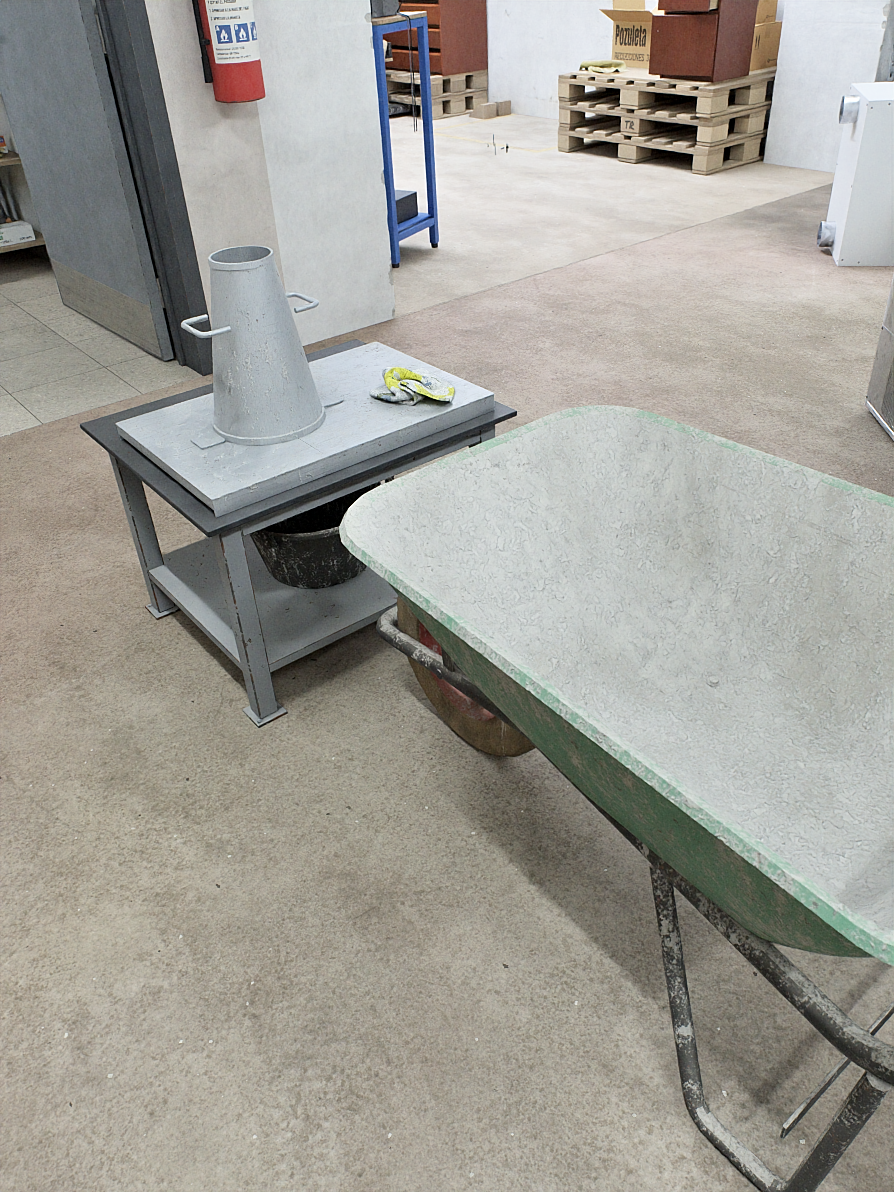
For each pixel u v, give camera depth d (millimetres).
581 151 6081
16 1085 1247
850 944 764
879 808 1172
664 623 1414
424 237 4583
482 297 3799
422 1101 1202
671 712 1329
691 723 1309
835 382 2945
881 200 3723
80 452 2806
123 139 2976
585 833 1539
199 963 1379
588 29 6581
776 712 1319
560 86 5902
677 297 3677
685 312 3534
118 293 3430
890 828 1146
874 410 2689
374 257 3477
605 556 1429
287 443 1673
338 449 1643
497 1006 1301
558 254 4235
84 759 1739
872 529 1239
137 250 3147
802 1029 1254
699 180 5255
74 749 1762
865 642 1265
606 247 4286
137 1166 1157
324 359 1997
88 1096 1230
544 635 1337
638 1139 1152
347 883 1481
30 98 3316
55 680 1932
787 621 1338
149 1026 1304
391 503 1306
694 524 1431
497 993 1317
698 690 1364
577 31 6660
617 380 3047
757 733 1287
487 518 1365
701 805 819
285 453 1641
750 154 5499
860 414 2752
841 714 1287
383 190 3383
